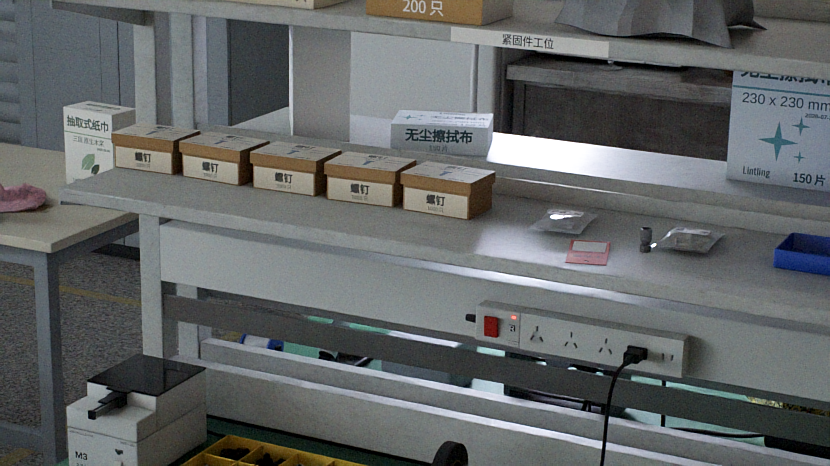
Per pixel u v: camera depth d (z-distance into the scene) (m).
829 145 2.370
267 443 2.516
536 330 2.295
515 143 2.641
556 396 2.677
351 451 2.566
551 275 2.027
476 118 2.602
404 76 5.131
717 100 4.762
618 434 2.433
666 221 2.225
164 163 2.411
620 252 2.085
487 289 2.347
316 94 2.603
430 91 5.104
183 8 2.167
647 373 2.417
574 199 2.293
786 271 2.022
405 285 2.405
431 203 2.231
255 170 2.342
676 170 2.493
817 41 1.945
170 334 2.649
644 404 2.294
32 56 6.004
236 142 2.388
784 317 1.909
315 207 2.259
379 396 2.517
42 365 3.851
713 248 2.109
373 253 2.452
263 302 2.687
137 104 2.541
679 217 2.231
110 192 2.313
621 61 5.026
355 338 2.477
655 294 1.973
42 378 3.861
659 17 1.920
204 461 2.485
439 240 2.120
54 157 4.476
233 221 2.216
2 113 6.672
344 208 2.257
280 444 2.587
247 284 2.528
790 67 1.835
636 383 2.291
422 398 2.567
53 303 3.811
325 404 2.538
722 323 2.203
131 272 5.935
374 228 2.167
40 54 5.986
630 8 1.940
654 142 4.916
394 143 2.566
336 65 2.594
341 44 2.585
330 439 2.550
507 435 2.409
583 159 2.548
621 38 1.939
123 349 5.190
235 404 2.614
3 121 6.697
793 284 1.974
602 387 2.316
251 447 2.530
